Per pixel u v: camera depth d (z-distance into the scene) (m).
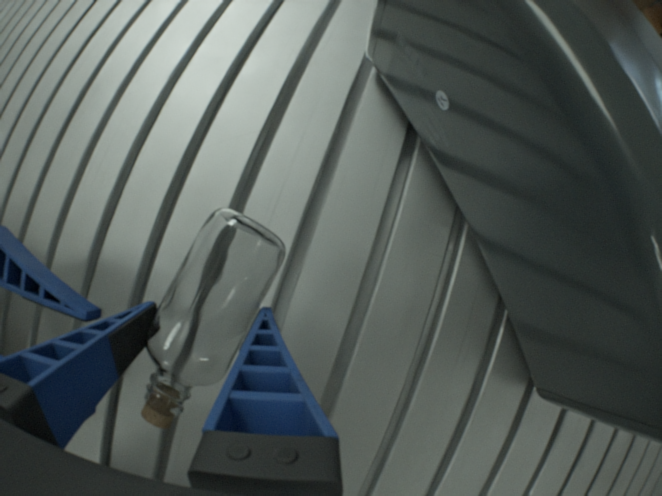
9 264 0.108
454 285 0.202
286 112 0.214
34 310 0.186
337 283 0.199
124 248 0.196
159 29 0.226
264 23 0.237
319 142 0.212
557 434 0.189
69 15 0.229
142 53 0.221
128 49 0.220
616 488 0.177
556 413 0.190
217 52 0.221
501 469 0.184
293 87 0.230
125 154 0.206
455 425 0.188
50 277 0.122
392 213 0.219
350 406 0.188
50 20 0.228
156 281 0.194
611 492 0.177
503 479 0.182
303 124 0.213
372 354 0.194
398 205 0.214
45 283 0.113
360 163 0.211
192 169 0.206
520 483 0.181
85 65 0.217
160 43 0.221
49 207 0.197
